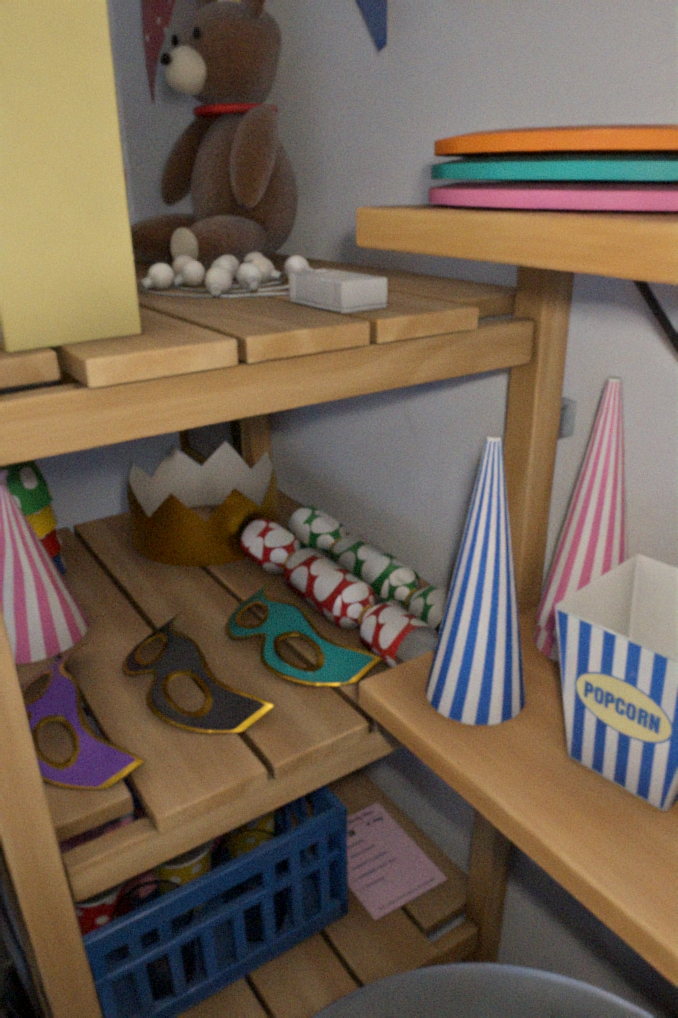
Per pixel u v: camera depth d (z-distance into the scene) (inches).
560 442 26.22
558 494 26.87
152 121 47.88
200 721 24.03
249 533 33.62
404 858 36.55
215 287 23.05
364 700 21.72
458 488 31.40
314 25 31.85
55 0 14.66
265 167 28.56
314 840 30.37
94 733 22.52
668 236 10.71
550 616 22.33
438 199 15.37
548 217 12.42
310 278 21.02
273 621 28.09
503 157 13.96
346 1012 25.92
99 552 35.62
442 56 26.32
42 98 15.12
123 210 16.84
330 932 32.97
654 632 19.27
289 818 36.14
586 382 24.67
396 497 35.29
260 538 32.98
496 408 28.43
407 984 26.65
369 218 16.29
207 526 33.49
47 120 15.31
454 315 20.61
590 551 21.12
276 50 29.27
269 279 26.05
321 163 33.87
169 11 39.14
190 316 20.18
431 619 27.32
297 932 31.79
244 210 30.51
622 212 13.34
